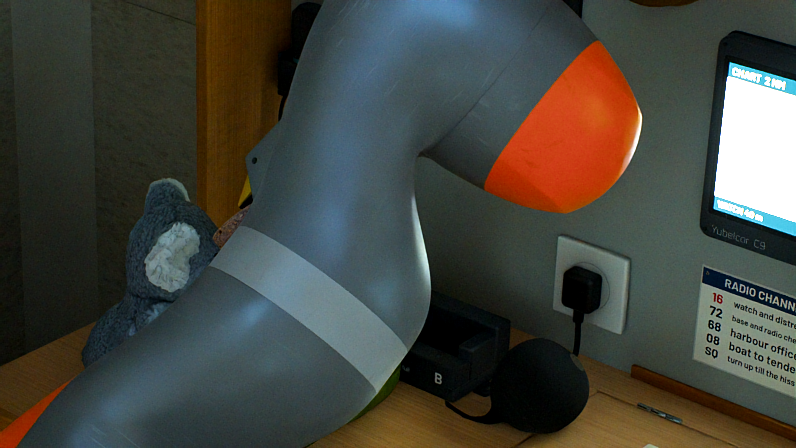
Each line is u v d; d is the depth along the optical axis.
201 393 1.285
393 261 1.301
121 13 2.603
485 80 1.314
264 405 1.287
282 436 1.314
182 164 2.620
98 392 1.299
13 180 2.718
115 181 2.713
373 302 1.289
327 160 1.300
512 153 1.330
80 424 1.290
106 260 2.775
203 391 1.284
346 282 1.282
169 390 1.287
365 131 1.303
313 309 1.277
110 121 2.681
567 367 1.950
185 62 2.558
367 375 1.302
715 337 2.015
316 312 1.277
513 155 1.331
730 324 1.999
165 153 2.634
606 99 1.338
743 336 1.994
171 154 2.627
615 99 1.343
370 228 1.294
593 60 1.339
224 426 1.302
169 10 2.547
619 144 1.353
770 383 1.991
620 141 1.353
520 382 1.941
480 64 1.313
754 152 1.900
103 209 2.746
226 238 1.919
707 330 2.019
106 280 2.789
